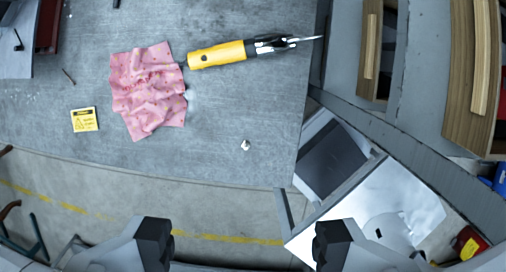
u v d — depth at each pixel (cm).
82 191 158.5
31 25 40.7
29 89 56.2
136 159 61.7
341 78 62.2
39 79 55.6
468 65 23.9
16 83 55.4
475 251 145.1
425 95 29.1
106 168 153.8
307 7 53.1
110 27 53.3
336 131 115.6
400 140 27.9
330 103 55.7
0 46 41.1
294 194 159.0
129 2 51.9
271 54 51.6
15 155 151.6
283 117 59.4
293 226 75.5
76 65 55.2
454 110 27.4
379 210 65.6
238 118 59.4
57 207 162.9
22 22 40.2
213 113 59.0
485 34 18.7
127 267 7.5
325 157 118.7
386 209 65.6
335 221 9.3
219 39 54.9
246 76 57.0
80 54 54.6
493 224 11.6
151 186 156.9
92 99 57.6
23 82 55.5
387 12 54.2
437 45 27.3
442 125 30.2
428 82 28.6
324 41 91.3
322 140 116.6
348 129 126.0
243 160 62.0
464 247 160.8
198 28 54.2
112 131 59.8
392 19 54.6
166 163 62.0
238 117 59.3
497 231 10.9
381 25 49.2
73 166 153.5
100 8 51.8
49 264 182.5
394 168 62.4
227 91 57.8
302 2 52.8
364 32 57.3
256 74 56.9
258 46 50.3
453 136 27.5
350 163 119.8
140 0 51.9
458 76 26.2
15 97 56.5
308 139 127.0
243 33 54.6
